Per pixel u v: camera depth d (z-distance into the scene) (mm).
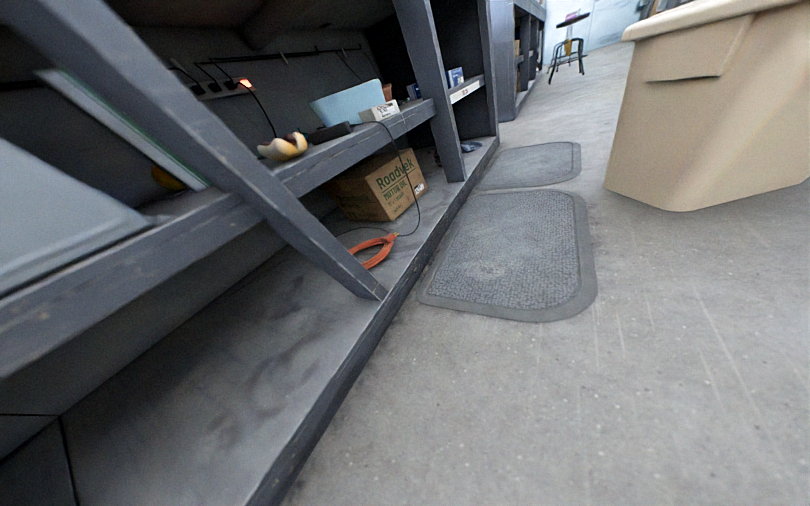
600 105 1661
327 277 725
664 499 277
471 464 349
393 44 1313
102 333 616
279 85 939
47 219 207
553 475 317
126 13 555
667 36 461
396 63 1388
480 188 1103
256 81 866
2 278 192
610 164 752
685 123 513
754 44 376
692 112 492
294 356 508
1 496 439
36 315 199
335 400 459
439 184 1092
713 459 290
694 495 273
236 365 536
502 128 1937
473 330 526
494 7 1528
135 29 611
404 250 723
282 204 326
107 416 524
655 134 581
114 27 190
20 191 195
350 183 810
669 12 459
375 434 416
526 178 1043
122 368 650
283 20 735
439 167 1303
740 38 383
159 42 650
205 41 732
